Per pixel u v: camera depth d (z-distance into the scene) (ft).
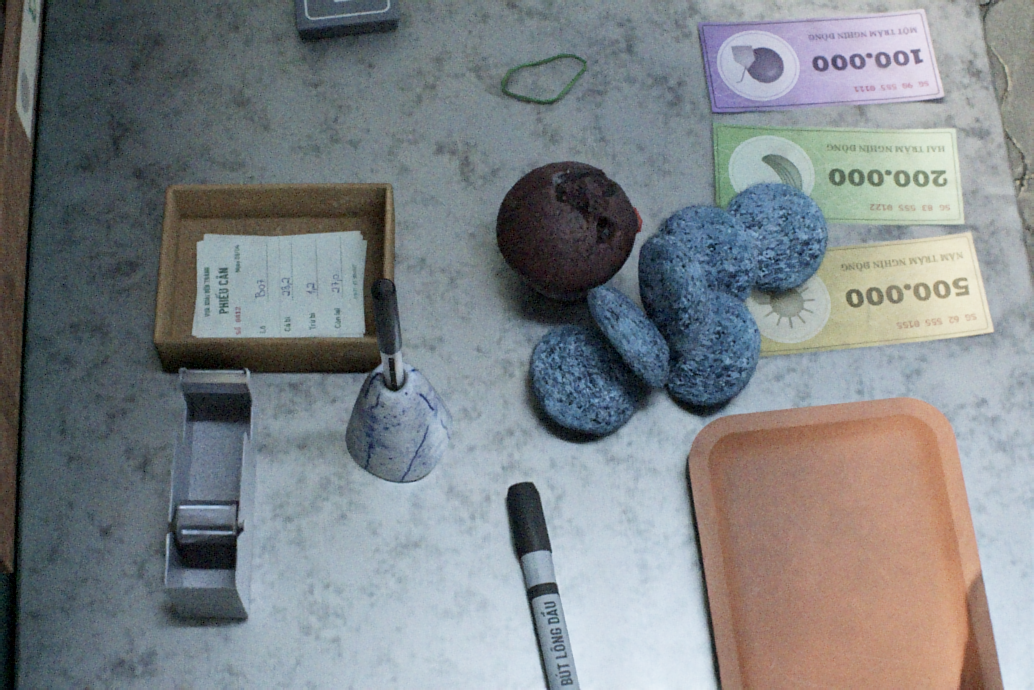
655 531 3.526
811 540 3.510
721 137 3.848
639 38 3.950
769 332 3.683
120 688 3.397
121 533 3.514
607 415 3.538
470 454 3.583
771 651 3.426
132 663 3.416
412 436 3.446
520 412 3.617
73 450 3.578
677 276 3.445
